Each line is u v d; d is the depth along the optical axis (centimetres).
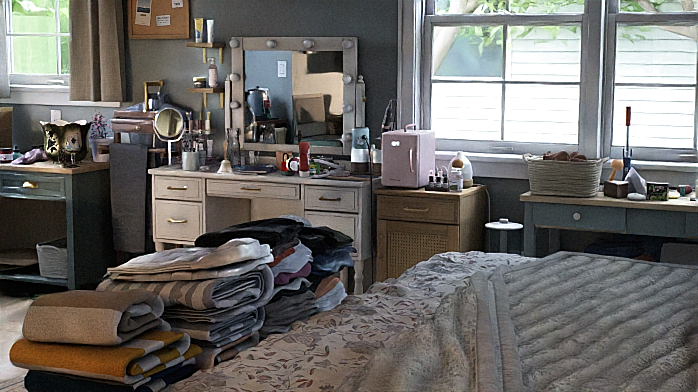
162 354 263.5
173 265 285.2
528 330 254.4
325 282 352.7
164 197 564.3
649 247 507.1
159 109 604.5
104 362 251.1
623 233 465.3
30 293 623.4
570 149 528.3
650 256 477.9
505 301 269.9
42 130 654.3
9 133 649.8
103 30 611.5
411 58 547.8
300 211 582.0
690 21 498.6
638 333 254.7
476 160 537.2
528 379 216.5
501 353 228.0
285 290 318.9
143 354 255.1
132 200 589.3
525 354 237.3
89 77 626.2
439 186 513.9
